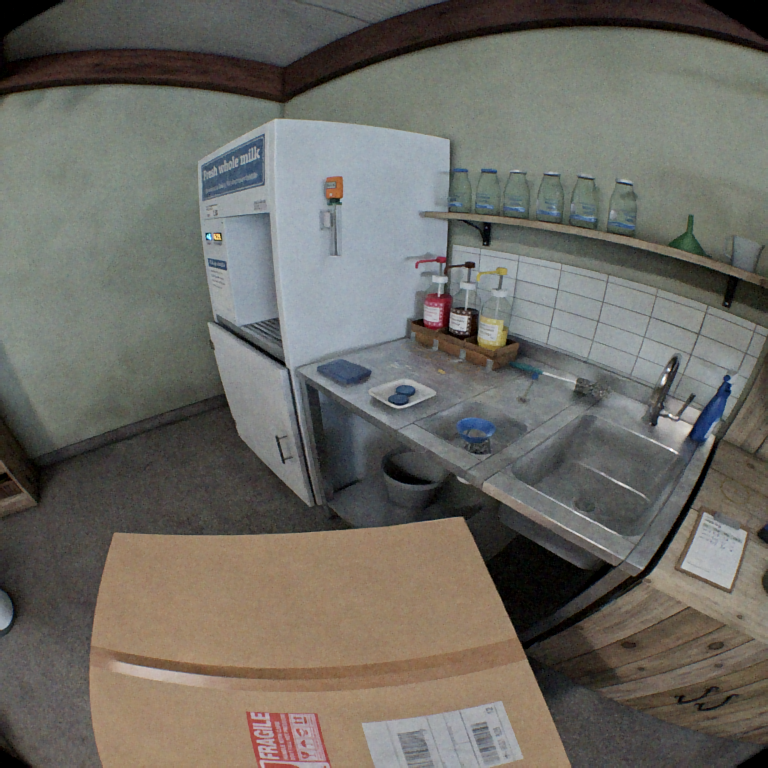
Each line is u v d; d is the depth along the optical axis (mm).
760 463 676
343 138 820
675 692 408
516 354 1191
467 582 622
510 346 1142
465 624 532
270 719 326
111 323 1745
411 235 1170
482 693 385
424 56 800
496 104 806
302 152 788
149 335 1936
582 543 572
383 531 749
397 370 1147
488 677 417
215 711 322
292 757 245
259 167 828
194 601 550
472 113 888
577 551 663
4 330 1306
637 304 882
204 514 1610
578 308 1036
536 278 1098
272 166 782
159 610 513
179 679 372
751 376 683
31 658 596
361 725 329
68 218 1255
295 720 330
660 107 462
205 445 2097
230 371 1623
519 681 400
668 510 595
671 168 584
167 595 551
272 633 506
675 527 612
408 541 723
